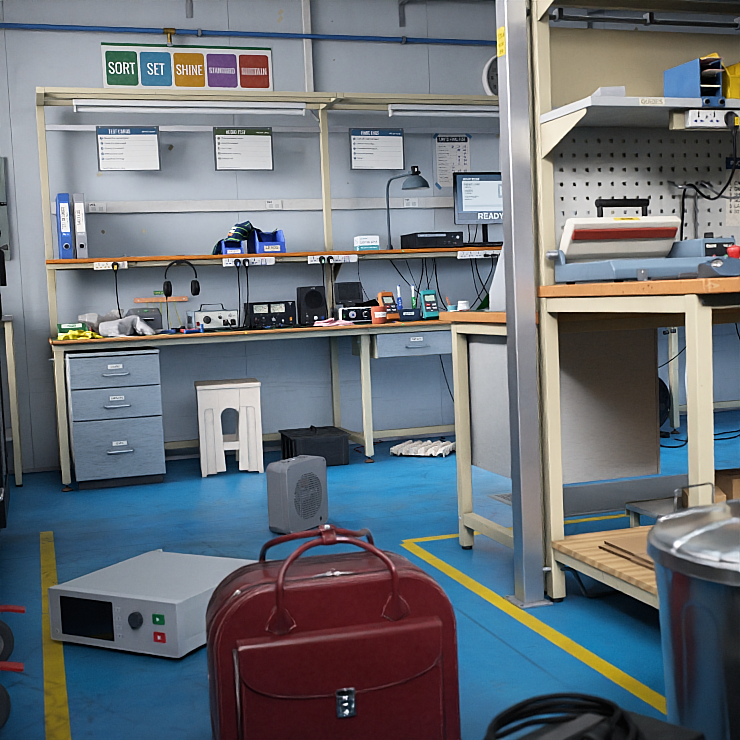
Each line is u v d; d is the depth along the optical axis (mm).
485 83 6035
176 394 5629
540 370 2781
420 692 1792
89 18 5379
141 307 5545
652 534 1538
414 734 1794
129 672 2409
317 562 1893
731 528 1430
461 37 6011
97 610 2559
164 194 5548
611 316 2852
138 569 2780
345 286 5529
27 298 5366
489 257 5748
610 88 2505
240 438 5067
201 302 5642
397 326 5210
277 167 5726
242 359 5729
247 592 1753
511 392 2777
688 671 1438
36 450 5424
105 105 5128
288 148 5739
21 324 5364
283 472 3683
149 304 5557
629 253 2748
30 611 2928
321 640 1741
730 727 1382
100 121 5425
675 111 2555
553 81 2798
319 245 5825
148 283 5549
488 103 5732
